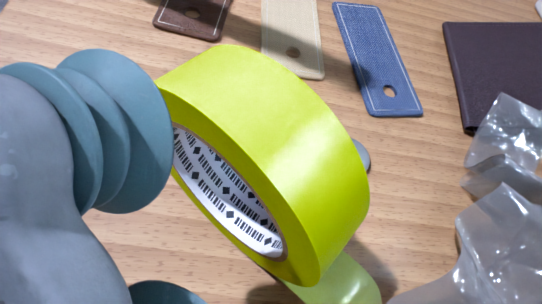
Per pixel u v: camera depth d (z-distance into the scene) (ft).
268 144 0.243
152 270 0.435
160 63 0.605
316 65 0.686
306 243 0.264
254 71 0.277
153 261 0.441
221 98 0.254
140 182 0.185
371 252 0.523
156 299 0.201
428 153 0.654
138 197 0.191
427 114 0.708
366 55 0.741
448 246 0.561
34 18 0.587
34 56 0.549
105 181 0.166
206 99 0.253
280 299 0.456
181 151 0.418
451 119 0.719
